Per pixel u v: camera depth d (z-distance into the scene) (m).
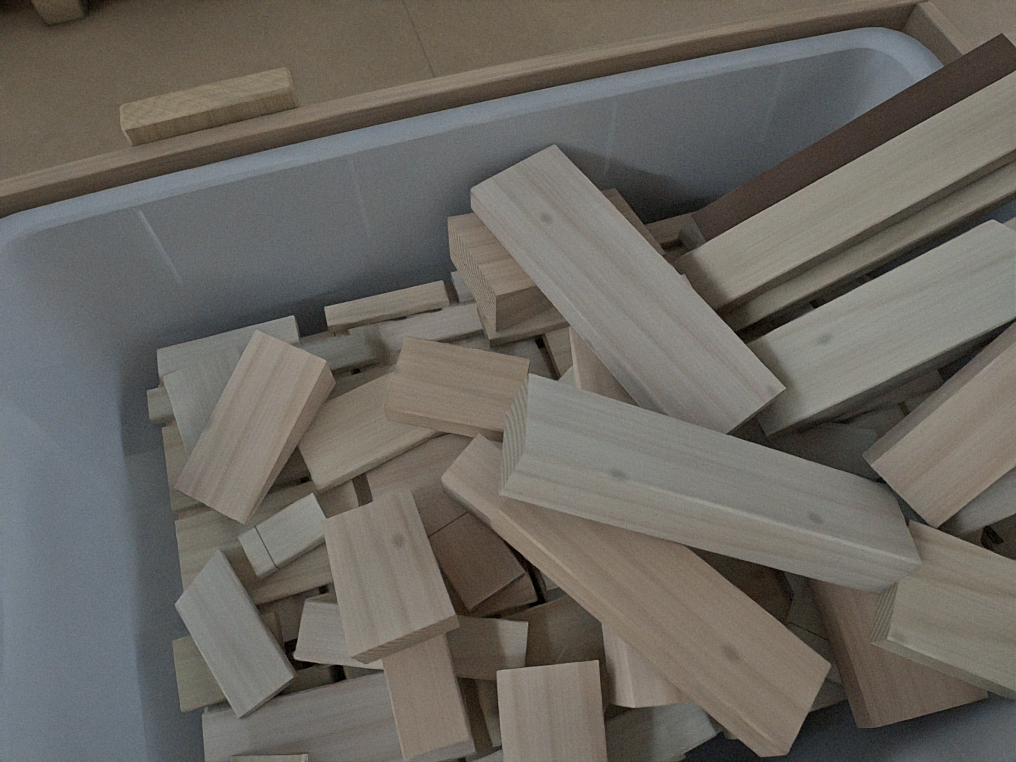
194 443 0.371
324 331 0.483
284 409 0.360
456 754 0.315
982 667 0.293
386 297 0.428
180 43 1.195
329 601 0.347
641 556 0.295
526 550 0.301
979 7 1.307
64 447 0.338
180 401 0.382
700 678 0.273
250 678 0.320
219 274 0.406
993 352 0.311
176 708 0.363
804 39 0.412
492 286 0.373
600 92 0.386
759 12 1.269
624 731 0.323
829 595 0.325
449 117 0.374
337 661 0.325
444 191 0.410
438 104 0.379
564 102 0.383
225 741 0.315
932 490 0.321
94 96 1.133
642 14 1.254
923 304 0.336
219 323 0.440
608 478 0.271
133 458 0.409
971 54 0.376
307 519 0.355
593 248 0.372
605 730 0.323
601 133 0.411
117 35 1.205
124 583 0.352
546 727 0.296
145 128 0.345
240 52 1.186
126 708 0.315
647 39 0.395
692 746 0.320
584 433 0.281
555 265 0.366
